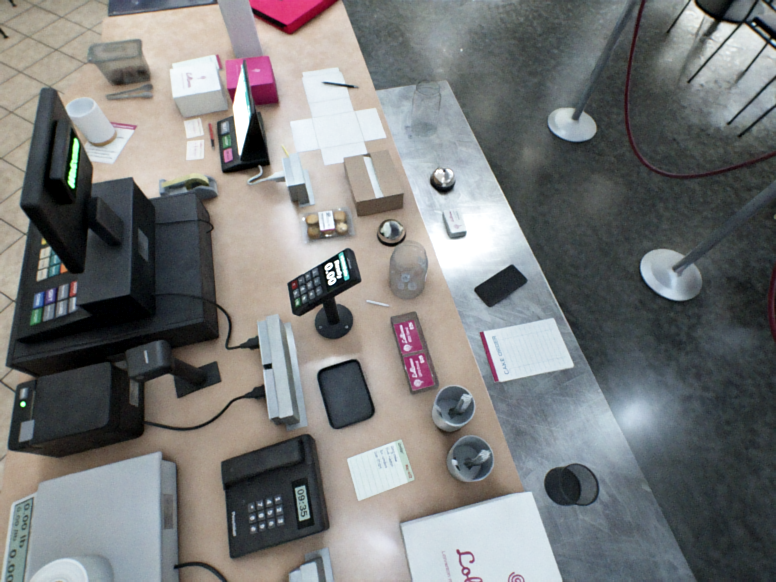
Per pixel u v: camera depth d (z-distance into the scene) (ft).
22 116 8.667
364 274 3.703
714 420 6.092
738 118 9.182
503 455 3.024
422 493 2.895
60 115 2.468
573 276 7.181
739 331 6.771
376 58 9.858
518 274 3.877
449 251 4.013
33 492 2.840
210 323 3.235
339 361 3.324
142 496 2.538
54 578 2.149
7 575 2.478
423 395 3.214
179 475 2.911
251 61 4.656
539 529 2.440
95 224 2.709
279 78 4.922
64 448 2.782
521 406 3.337
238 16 4.417
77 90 4.738
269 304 3.543
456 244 4.053
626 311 6.890
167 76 4.889
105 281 2.794
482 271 3.917
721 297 7.058
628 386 6.298
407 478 2.934
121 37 5.215
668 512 5.515
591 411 3.332
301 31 5.366
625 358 6.506
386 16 10.673
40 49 9.708
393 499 2.873
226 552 2.706
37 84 9.140
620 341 6.638
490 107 9.151
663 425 6.041
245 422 3.088
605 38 10.459
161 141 4.399
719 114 9.228
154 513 2.498
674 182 8.252
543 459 3.154
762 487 5.686
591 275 7.199
